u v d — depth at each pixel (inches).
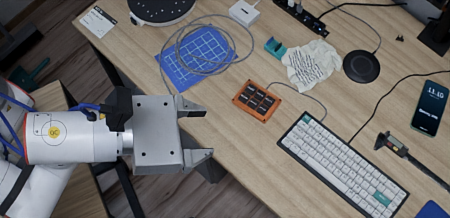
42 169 27.28
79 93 78.33
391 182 39.03
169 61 46.12
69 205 39.79
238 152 41.89
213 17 48.32
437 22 46.43
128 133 25.92
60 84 45.14
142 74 45.80
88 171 41.11
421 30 46.62
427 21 47.58
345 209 39.17
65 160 25.06
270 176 40.79
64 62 81.23
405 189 38.94
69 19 85.36
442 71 44.24
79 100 77.75
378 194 38.65
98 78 79.40
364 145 41.56
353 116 42.83
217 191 70.00
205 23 48.04
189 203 69.39
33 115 24.62
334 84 44.34
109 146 25.31
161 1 47.78
